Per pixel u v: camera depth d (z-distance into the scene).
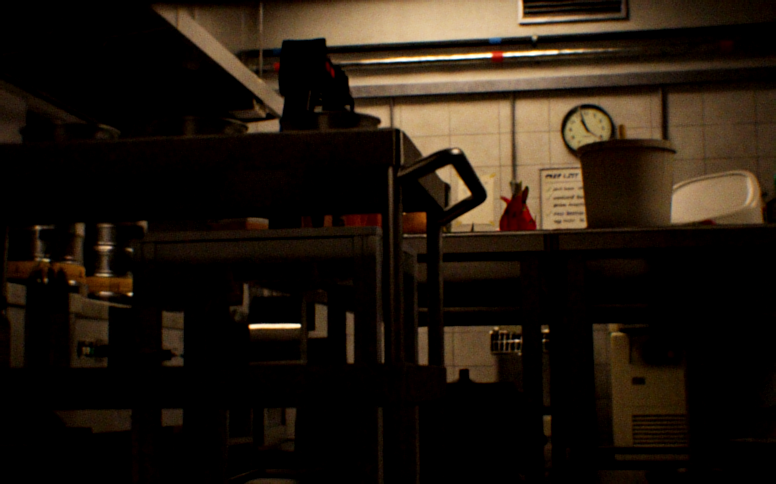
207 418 2.616
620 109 7.932
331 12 8.272
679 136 7.862
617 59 7.965
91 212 2.063
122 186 1.801
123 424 4.954
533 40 7.996
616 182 2.750
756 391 4.372
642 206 2.741
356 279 2.188
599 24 8.003
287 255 2.214
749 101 7.819
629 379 7.128
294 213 2.073
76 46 6.268
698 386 5.024
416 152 1.721
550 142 7.978
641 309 5.444
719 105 7.844
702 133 7.843
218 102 7.316
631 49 7.886
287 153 1.621
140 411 2.231
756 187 3.532
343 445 3.574
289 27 8.305
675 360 7.071
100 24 6.298
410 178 1.606
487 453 3.534
